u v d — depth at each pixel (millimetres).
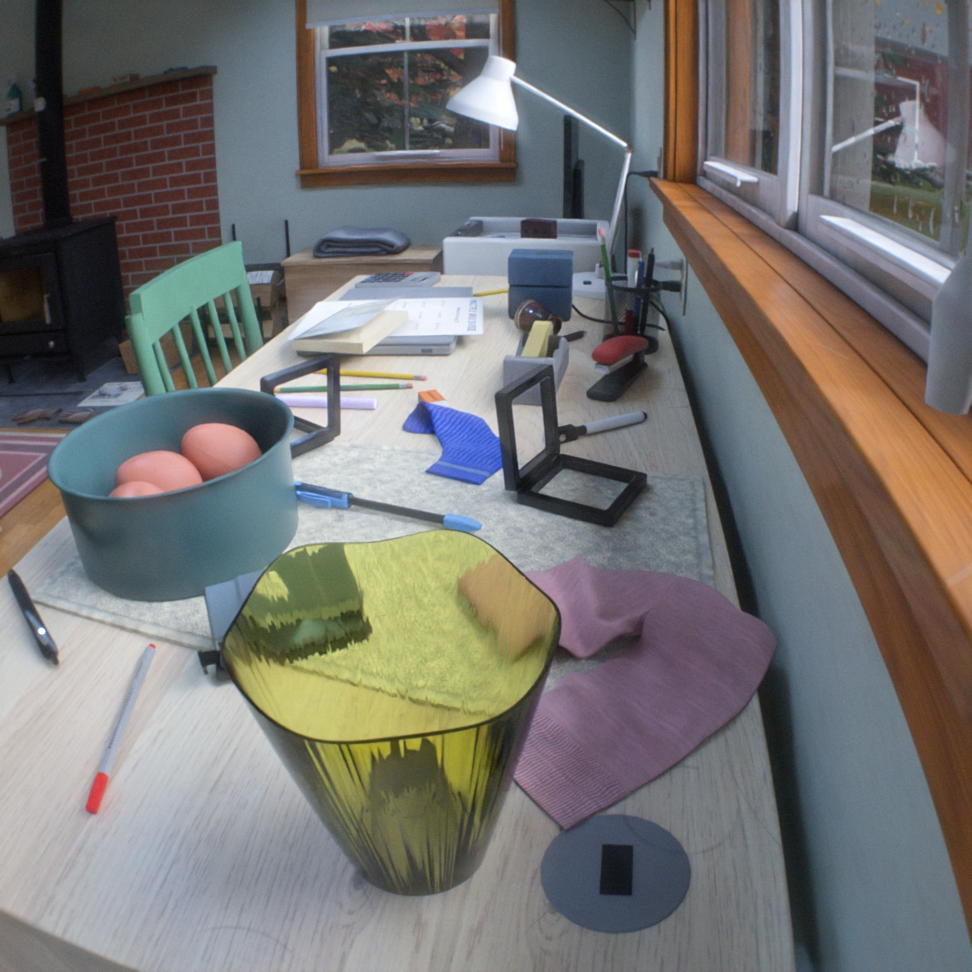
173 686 450
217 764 393
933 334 120
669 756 396
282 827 356
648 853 338
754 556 639
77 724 409
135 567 508
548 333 914
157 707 431
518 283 1155
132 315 889
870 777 314
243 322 1264
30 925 273
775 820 351
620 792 377
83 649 476
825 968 303
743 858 331
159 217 3546
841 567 405
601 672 460
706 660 452
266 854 338
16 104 3215
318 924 302
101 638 489
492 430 805
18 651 466
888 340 416
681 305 1224
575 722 421
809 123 627
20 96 3210
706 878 323
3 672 444
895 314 420
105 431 618
